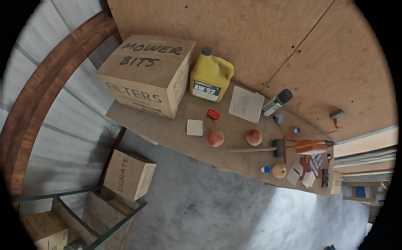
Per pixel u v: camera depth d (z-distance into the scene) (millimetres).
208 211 1229
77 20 330
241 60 550
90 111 814
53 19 194
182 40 435
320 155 601
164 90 351
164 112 520
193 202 1255
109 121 1145
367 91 217
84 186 910
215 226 1164
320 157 596
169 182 1310
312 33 243
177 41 430
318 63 328
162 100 416
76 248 227
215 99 600
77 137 741
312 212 1224
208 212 1225
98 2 367
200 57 419
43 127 387
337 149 1075
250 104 662
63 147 588
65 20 269
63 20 252
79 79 586
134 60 380
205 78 480
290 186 522
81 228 340
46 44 236
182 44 424
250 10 297
